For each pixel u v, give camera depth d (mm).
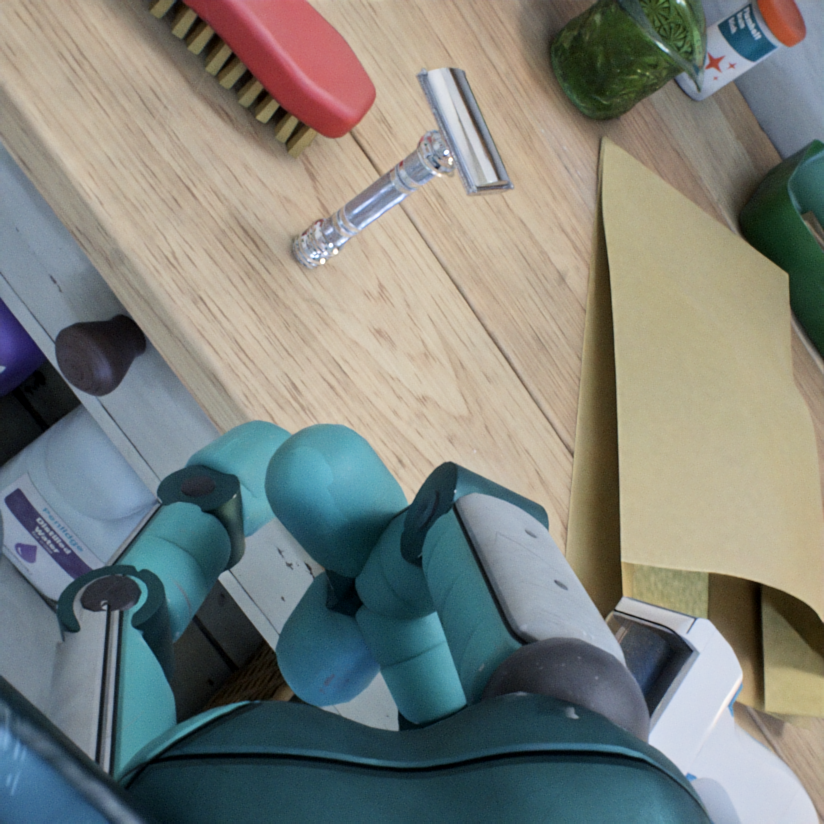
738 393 519
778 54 803
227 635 1108
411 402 438
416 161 368
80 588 175
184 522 192
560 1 657
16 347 884
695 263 623
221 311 385
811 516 507
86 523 870
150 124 393
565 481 490
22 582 980
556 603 127
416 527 165
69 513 869
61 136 364
